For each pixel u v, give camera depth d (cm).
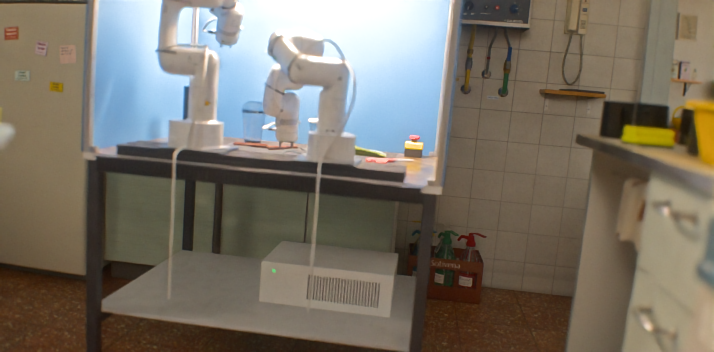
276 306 202.1
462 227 313.3
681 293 103.1
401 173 168.2
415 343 173.7
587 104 298.5
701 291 87.0
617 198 175.0
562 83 298.5
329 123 172.5
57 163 263.1
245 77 249.3
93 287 184.2
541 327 266.1
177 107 241.4
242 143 220.3
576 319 180.9
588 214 176.5
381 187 165.1
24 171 265.5
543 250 310.1
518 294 308.5
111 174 270.8
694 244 100.2
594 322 180.4
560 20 294.8
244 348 221.8
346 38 242.2
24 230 269.2
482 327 260.6
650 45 284.3
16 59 259.3
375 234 263.3
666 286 110.2
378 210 261.7
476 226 312.4
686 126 162.6
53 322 227.9
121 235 274.0
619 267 177.5
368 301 200.4
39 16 255.5
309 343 230.5
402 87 241.9
